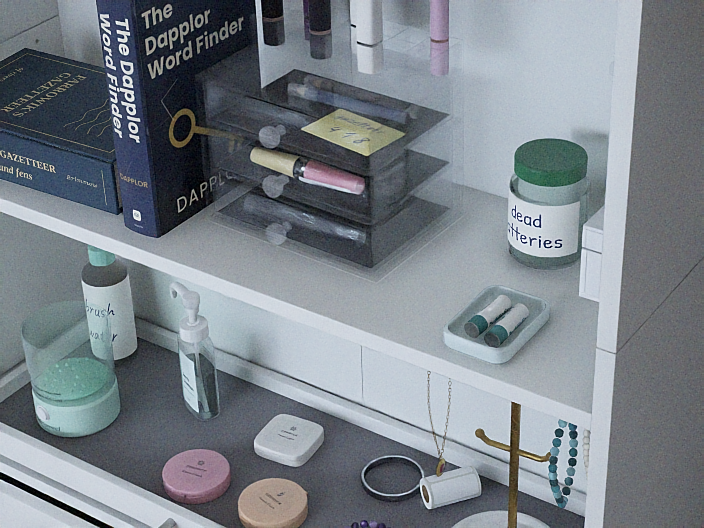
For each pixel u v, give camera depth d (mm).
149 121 1315
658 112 1029
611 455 1152
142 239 1372
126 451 1635
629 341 1112
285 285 1300
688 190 1126
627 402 1148
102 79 1526
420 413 1617
